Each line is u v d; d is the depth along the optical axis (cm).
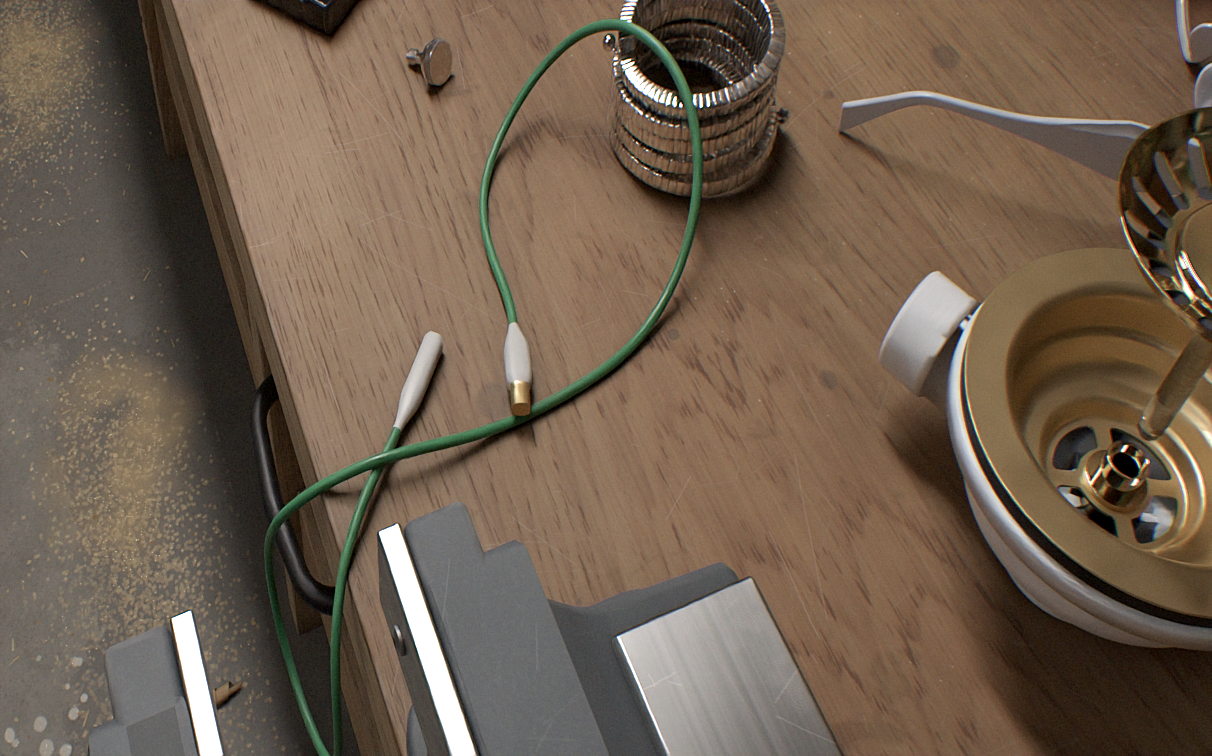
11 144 196.0
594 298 49.7
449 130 55.6
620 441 46.1
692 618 32.5
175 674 28.9
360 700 113.8
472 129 55.4
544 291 50.2
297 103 57.7
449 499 45.7
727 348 47.7
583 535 44.3
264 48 59.9
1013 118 47.5
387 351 49.6
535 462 46.1
